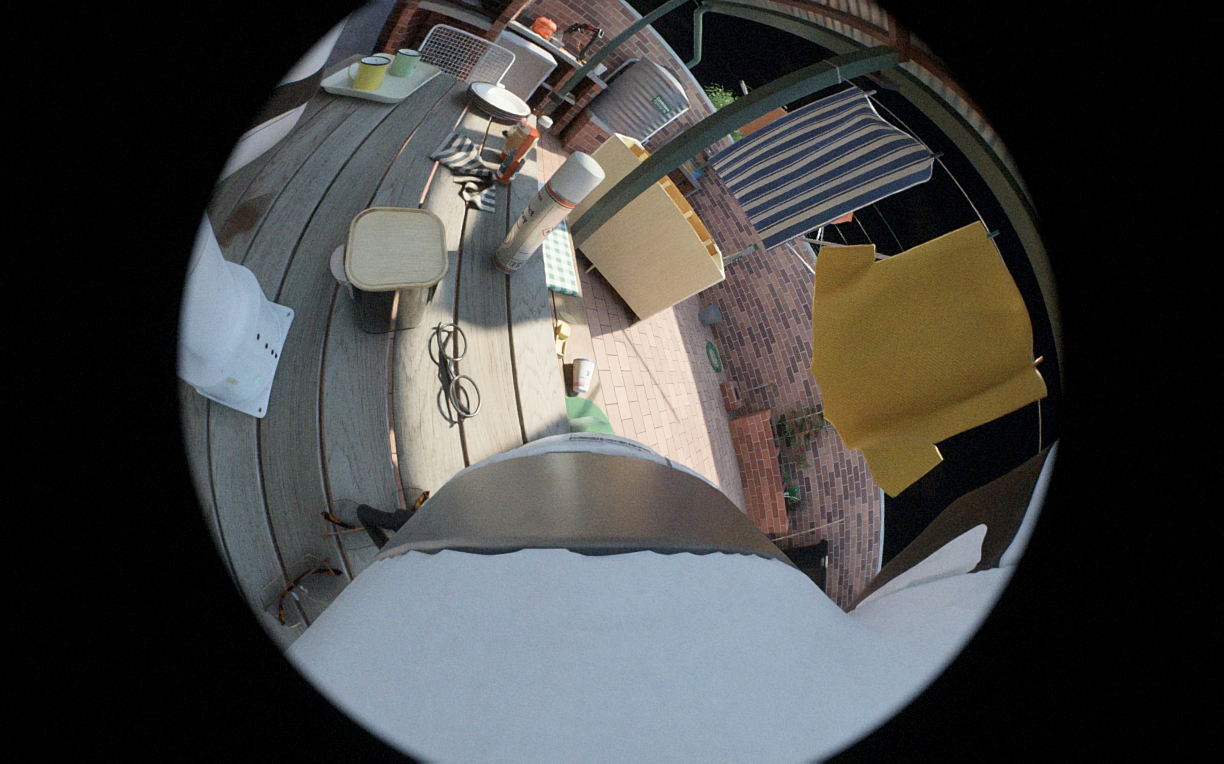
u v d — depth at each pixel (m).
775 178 0.550
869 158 0.334
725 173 0.655
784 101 0.473
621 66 1.678
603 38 1.290
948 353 0.264
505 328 0.365
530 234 0.326
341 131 0.143
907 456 0.309
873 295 0.401
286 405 0.110
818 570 1.739
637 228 1.443
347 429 0.166
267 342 0.085
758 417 2.709
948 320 0.262
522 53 0.737
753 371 3.174
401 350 0.238
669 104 1.815
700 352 2.961
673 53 1.526
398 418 0.216
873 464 0.369
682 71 1.798
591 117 1.879
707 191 3.556
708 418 2.559
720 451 2.558
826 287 0.512
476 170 0.360
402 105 0.245
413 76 0.251
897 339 0.371
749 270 3.190
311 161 0.113
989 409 0.154
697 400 2.484
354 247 0.135
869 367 0.423
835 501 2.257
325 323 0.164
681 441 2.022
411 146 0.274
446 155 0.335
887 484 0.321
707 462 2.259
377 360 0.212
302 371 0.134
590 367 0.793
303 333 0.139
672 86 1.589
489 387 0.319
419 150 0.288
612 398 1.580
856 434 0.478
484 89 0.425
